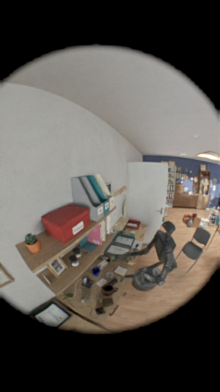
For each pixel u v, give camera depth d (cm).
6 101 18.7
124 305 65.9
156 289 79.4
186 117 53.1
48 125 50.2
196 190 326.0
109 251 131.0
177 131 99.7
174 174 382.9
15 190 39.1
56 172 62.4
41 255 34.0
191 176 336.2
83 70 24.7
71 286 68.3
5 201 33.8
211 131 44.0
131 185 213.6
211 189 259.2
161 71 14.2
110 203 84.5
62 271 50.3
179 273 88.5
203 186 294.4
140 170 196.2
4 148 29.9
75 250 66.9
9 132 29.6
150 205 197.7
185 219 253.9
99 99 61.2
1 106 17.8
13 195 38.1
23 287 28.2
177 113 54.8
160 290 73.3
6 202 34.3
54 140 57.1
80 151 80.4
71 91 46.0
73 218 50.2
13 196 38.1
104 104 69.8
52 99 45.2
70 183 74.4
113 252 128.2
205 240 83.2
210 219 170.2
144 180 195.8
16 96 22.3
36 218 50.7
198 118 40.9
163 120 82.3
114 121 110.1
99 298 53.5
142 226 179.5
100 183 95.6
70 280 44.5
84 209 61.6
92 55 12.5
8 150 32.3
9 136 30.5
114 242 143.8
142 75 24.2
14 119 29.2
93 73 28.3
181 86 17.7
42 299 36.3
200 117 37.0
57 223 44.7
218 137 42.0
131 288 100.1
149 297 68.0
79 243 79.3
